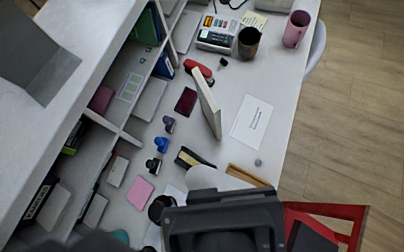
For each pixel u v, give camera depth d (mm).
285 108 599
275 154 555
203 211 137
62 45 373
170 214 140
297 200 1180
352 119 1299
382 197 1122
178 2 605
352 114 1310
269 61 665
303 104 1385
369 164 1191
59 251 54
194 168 332
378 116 1281
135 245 526
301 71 634
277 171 539
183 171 577
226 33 689
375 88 1349
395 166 1167
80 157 467
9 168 295
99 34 368
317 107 1362
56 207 416
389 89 1332
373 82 1366
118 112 495
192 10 804
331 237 969
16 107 335
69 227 413
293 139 1310
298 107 1382
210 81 661
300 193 1191
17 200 281
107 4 396
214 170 296
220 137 578
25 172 288
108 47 358
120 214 560
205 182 264
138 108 658
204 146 594
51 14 411
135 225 544
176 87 684
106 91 512
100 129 486
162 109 661
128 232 540
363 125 1275
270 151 560
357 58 1447
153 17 499
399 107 1282
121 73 539
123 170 595
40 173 302
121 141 642
